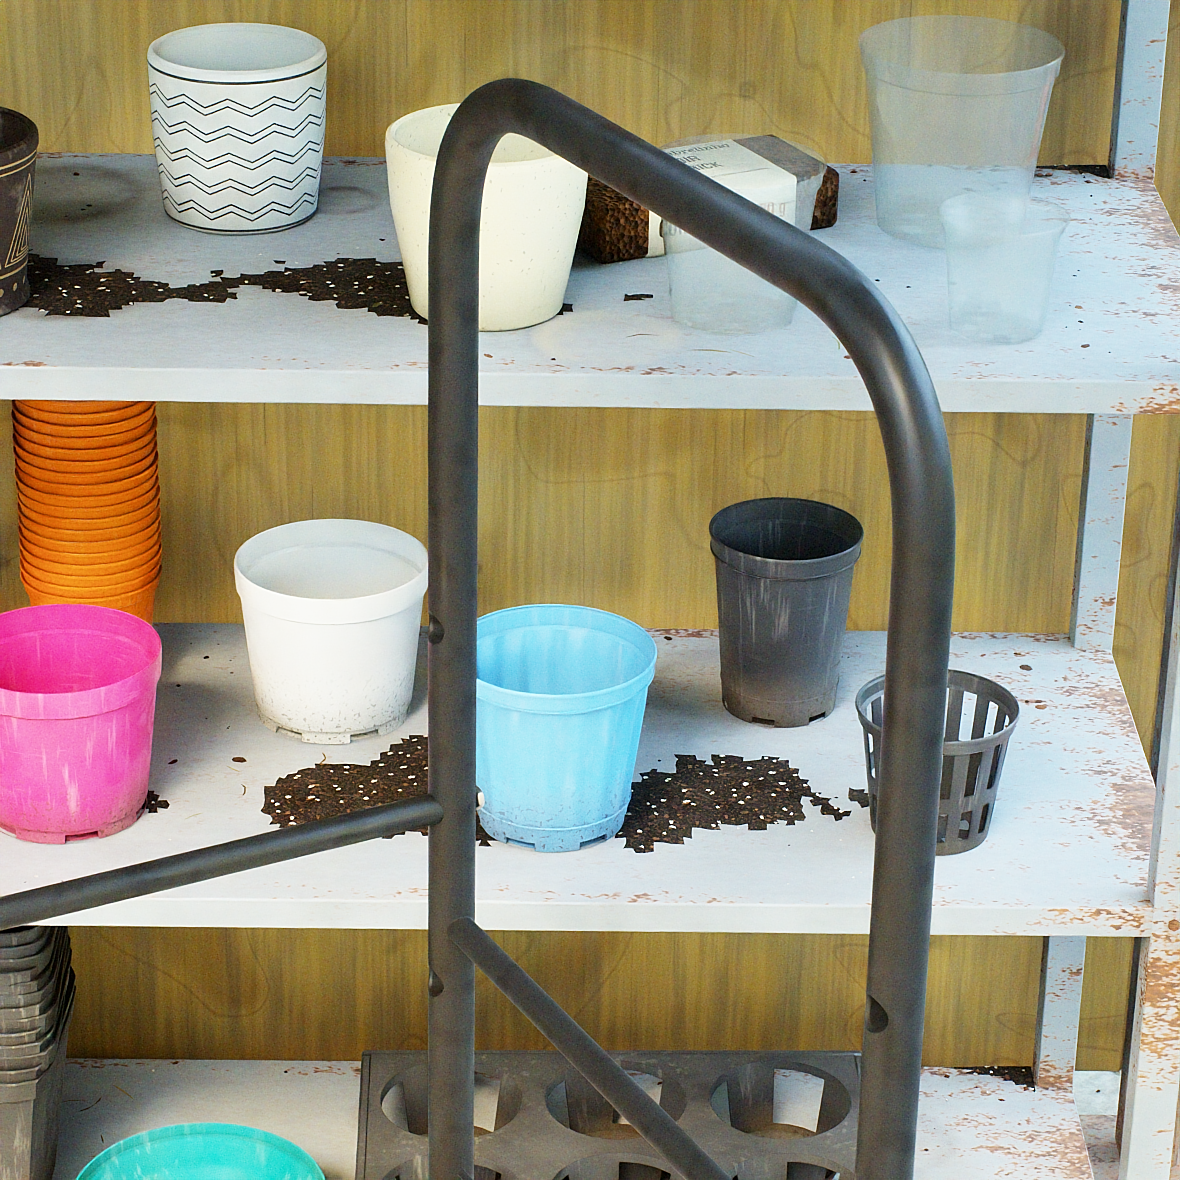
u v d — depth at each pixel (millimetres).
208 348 2373
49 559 2712
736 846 2590
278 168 2555
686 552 2950
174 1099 3032
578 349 2384
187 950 3106
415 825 2140
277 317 2428
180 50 2610
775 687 2742
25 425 2679
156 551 2751
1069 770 2707
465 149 1949
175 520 2933
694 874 2552
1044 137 2802
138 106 2783
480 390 2348
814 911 2518
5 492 2920
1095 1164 3206
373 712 2718
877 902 1696
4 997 2728
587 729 2524
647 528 2940
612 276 2513
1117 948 3116
